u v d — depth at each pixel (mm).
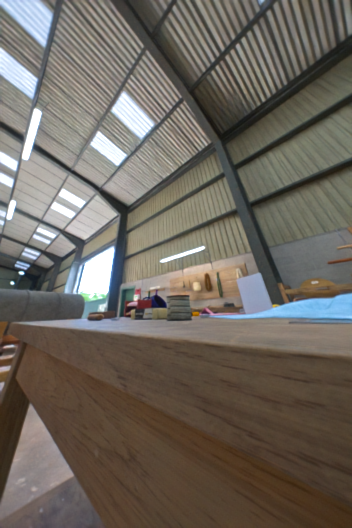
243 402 64
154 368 98
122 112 5819
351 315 171
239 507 90
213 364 76
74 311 2032
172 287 5015
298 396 54
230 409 66
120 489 141
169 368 91
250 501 88
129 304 756
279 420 55
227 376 70
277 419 56
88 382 229
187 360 85
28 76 5317
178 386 84
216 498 98
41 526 396
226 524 91
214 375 74
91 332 166
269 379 61
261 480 88
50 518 411
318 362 54
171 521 109
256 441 57
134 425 154
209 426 68
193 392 78
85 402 218
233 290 3715
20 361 521
